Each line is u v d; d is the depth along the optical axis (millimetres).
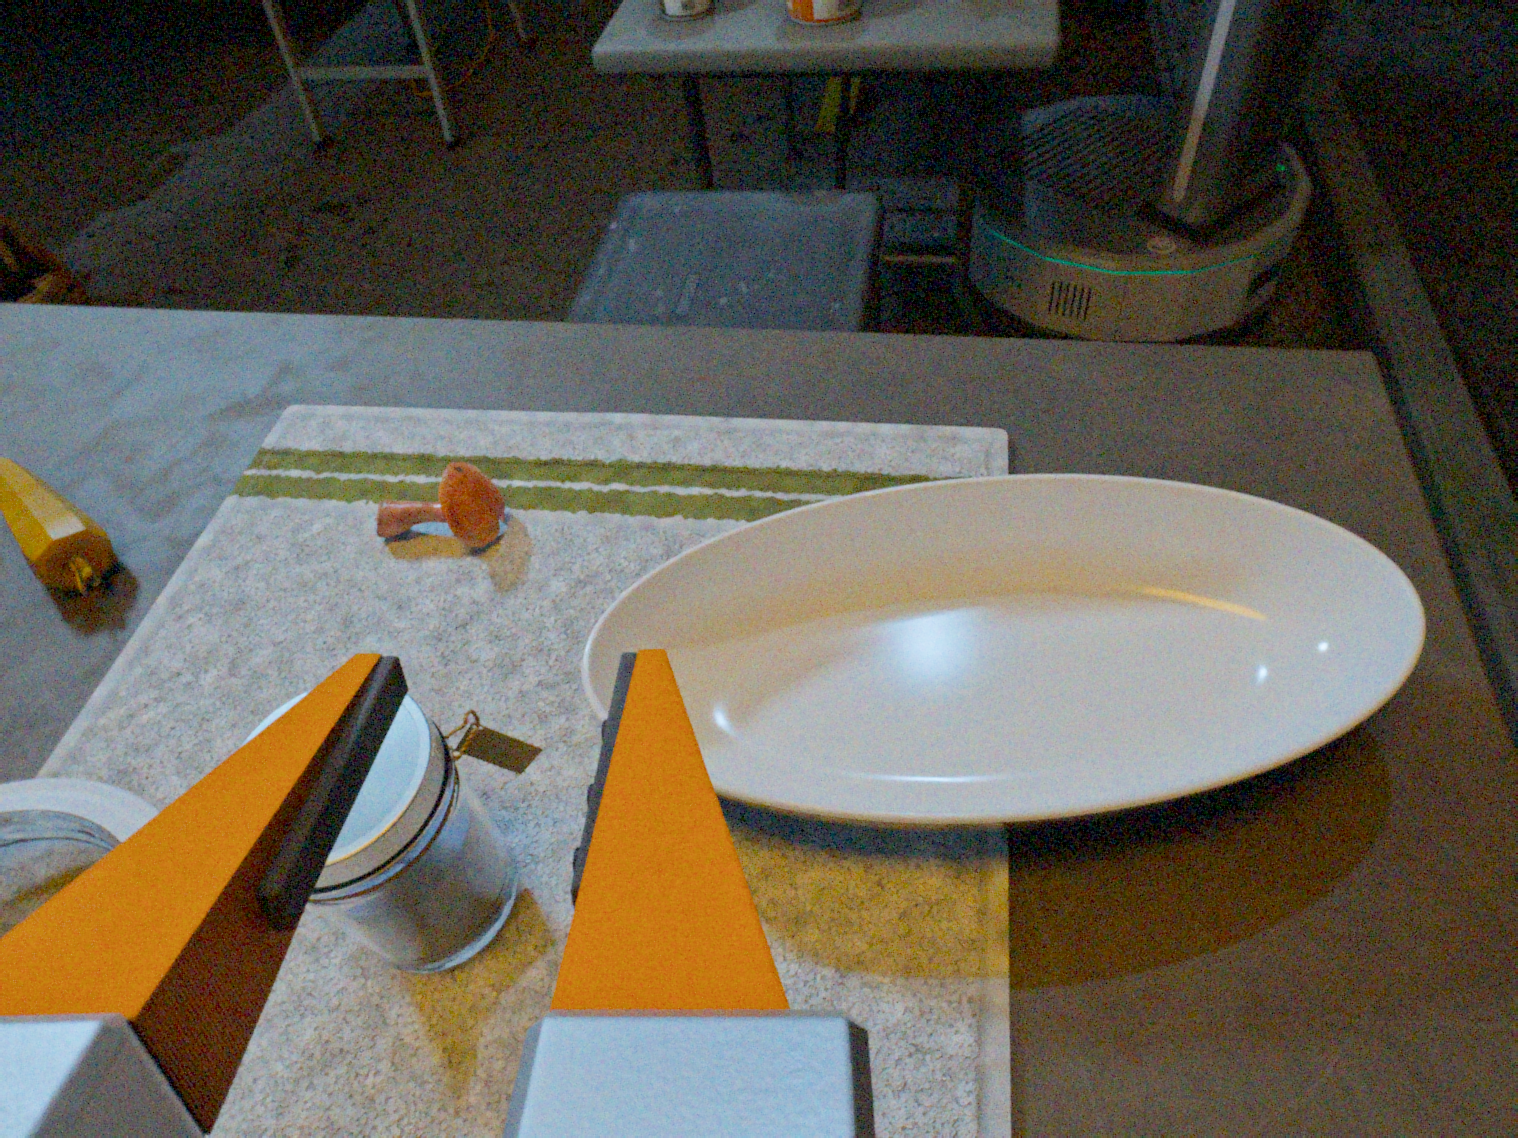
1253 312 1806
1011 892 320
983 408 470
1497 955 295
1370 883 311
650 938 73
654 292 1163
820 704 359
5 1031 66
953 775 336
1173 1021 291
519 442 479
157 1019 71
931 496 373
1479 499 1449
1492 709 346
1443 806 325
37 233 2627
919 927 311
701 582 368
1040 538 382
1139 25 2824
